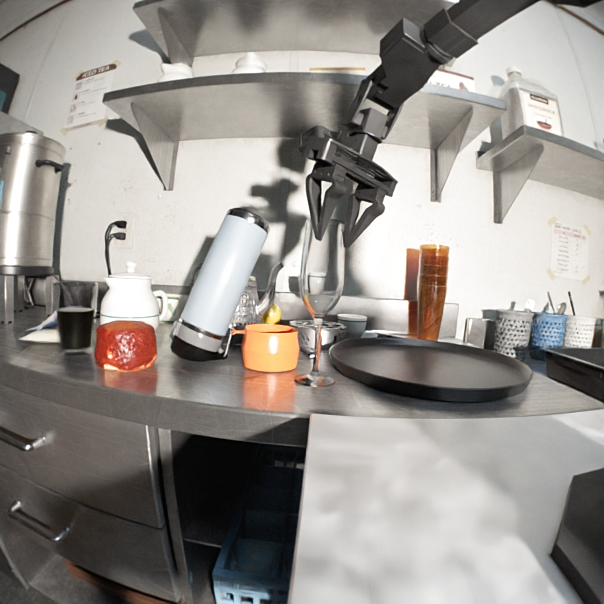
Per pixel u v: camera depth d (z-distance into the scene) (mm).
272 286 629
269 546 511
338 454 228
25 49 925
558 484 161
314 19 712
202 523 431
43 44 918
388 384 387
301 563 121
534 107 653
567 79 800
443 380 431
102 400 329
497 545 120
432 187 876
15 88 942
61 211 960
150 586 378
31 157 586
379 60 857
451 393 350
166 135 856
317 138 328
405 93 325
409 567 116
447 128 720
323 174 350
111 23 895
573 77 795
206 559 487
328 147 320
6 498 392
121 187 939
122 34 897
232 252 476
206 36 783
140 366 403
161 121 770
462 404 348
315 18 707
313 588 106
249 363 457
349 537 139
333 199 355
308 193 372
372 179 383
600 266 852
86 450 362
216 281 471
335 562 122
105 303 535
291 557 511
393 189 417
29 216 615
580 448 202
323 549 131
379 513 159
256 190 914
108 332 381
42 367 352
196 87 611
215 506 478
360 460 219
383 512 159
